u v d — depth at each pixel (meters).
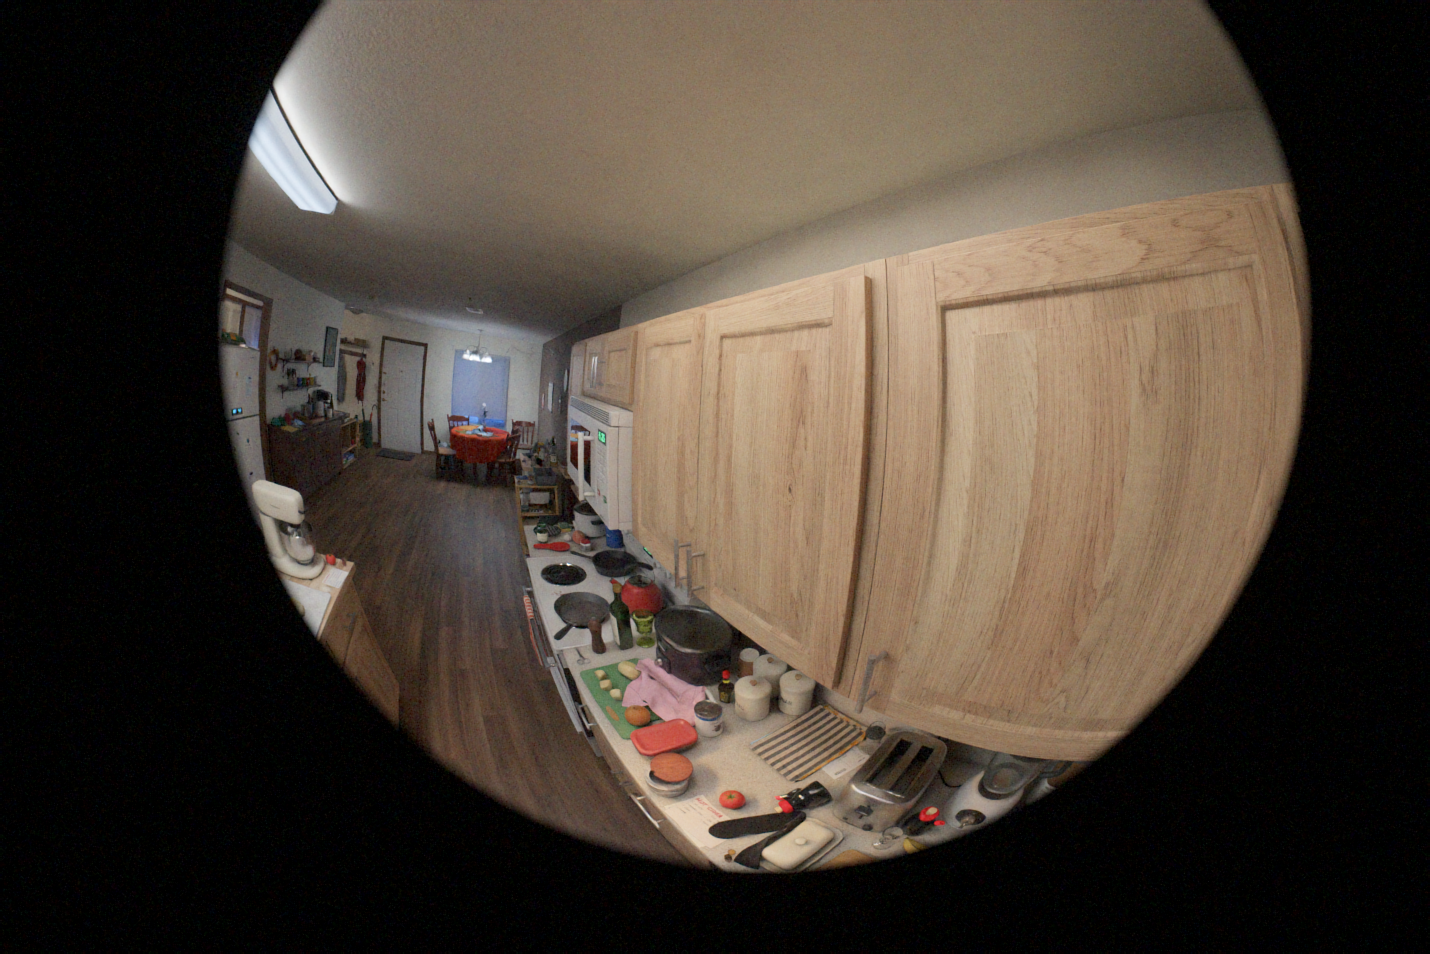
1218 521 0.089
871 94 0.521
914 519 0.375
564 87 0.484
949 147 0.627
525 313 2.850
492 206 0.891
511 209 0.928
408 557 1.519
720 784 0.310
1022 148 0.567
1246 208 0.093
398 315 3.534
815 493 0.506
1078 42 0.270
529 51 0.381
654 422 0.947
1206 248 0.148
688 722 0.501
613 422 1.055
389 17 0.170
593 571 1.350
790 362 0.587
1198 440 0.140
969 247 0.399
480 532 2.556
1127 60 0.242
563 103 0.526
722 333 0.749
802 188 0.865
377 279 1.615
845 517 0.451
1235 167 0.170
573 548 1.535
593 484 1.143
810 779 0.331
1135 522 0.175
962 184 0.695
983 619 0.266
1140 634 0.107
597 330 2.752
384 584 1.020
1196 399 0.151
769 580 0.534
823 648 0.414
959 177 0.701
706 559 0.679
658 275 1.655
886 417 0.458
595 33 0.380
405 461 3.499
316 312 1.878
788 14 0.372
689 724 0.493
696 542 0.718
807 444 0.531
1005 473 0.307
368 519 1.615
